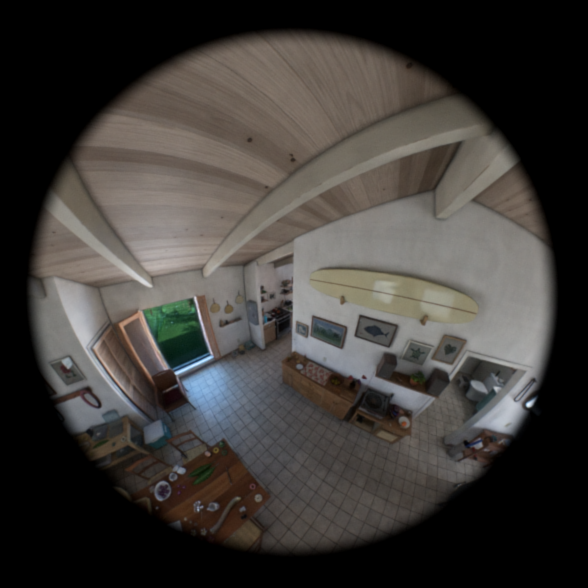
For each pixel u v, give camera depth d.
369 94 0.169
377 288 1.403
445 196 0.576
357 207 1.269
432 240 0.936
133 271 0.883
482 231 0.538
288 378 2.514
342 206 1.229
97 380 0.576
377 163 0.415
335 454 1.245
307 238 1.986
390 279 1.280
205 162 0.417
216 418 1.741
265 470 1.026
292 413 2.040
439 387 0.876
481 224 0.527
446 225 0.792
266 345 4.170
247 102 0.204
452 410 1.237
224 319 3.329
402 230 1.126
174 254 1.349
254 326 3.830
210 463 0.717
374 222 1.308
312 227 1.781
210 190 0.627
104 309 1.110
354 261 1.603
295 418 1.936
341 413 1.745
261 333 3.707
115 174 0.200
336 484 0.801
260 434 1.596
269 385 2.692
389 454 1.034
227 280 3.199
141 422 0.947
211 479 0.558
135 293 1.583
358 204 1.198
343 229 1.586
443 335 0.992
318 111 0.272
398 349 1.402
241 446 1.343
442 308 0.931
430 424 1.222
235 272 3.336
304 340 2.551
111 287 1.207
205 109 0.182
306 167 0.604
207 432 1.438
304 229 1.812
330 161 0.509
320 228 1.799
